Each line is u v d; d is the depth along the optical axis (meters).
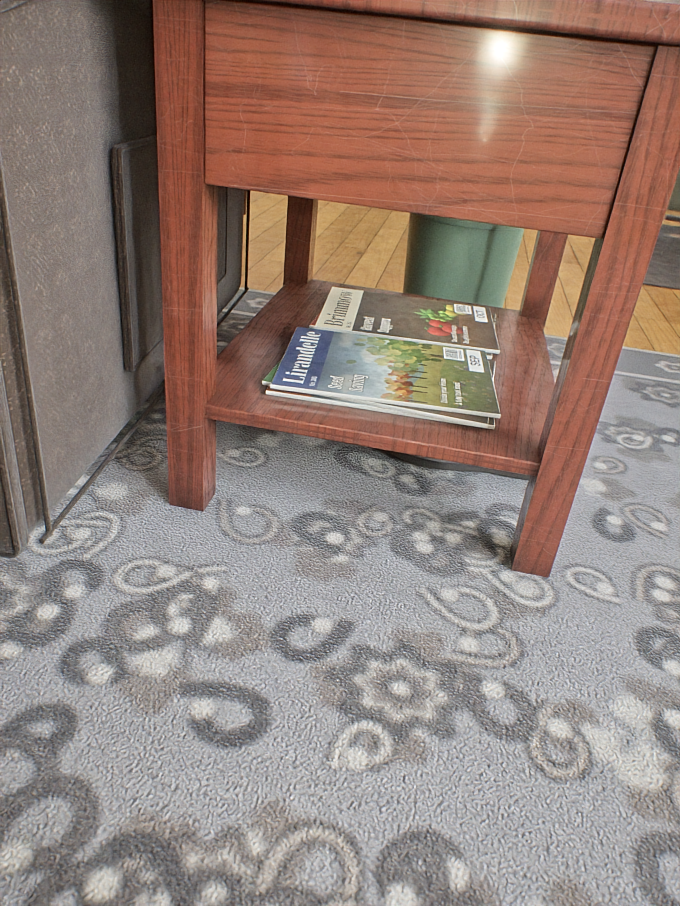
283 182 0.649
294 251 1.203
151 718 0.587
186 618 0.691
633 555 0.859
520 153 0.602
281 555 0.791
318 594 0.741
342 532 0.841
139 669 0.630
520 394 0.898
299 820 0.522
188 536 0.804
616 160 0.591
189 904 0.464
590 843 0.529
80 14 0.597
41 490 0.638
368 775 0.561
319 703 0.617
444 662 0.674
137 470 0.914
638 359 1.476
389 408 0.810
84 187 0.648
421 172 0.624
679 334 1.682
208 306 0.737
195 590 0.727
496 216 0.630
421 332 1.036
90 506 0.836
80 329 0.681
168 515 0.835
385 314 1.092
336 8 0.563
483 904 0.483
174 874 0.480
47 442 0.651
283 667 0.649
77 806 0.515
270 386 0.815
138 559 0.761
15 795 0.517
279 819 0.521
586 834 0.535
